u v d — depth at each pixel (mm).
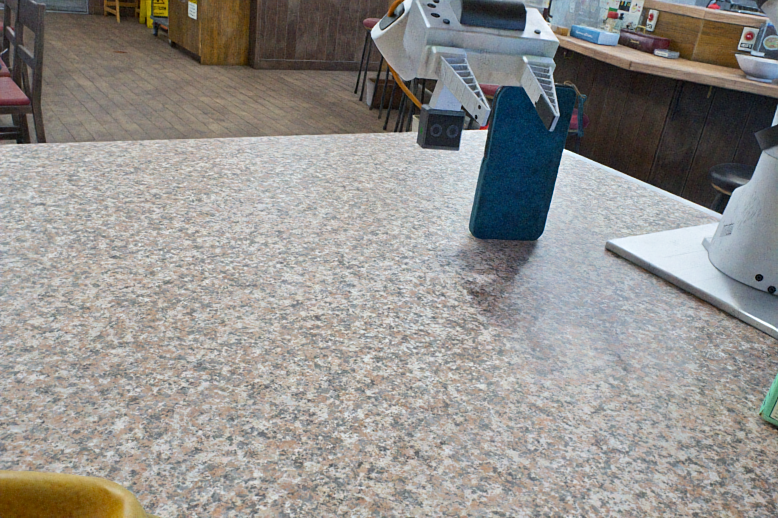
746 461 509
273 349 561
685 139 2910
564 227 914
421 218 875
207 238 738
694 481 480
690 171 2945
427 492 437
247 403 494
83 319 565
